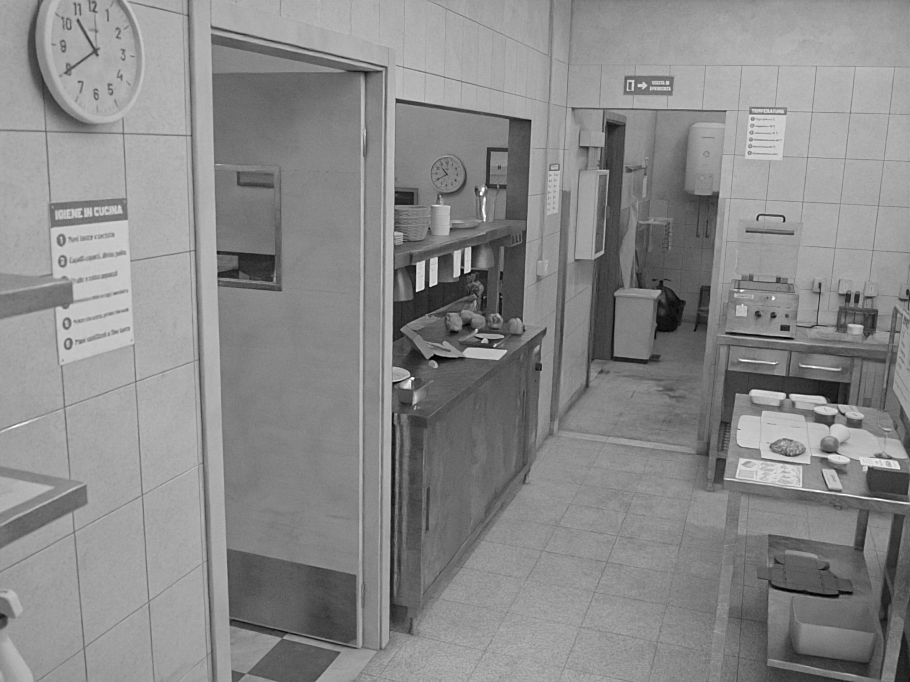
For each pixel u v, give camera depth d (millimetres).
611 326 7890
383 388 3048
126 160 1726
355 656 3221
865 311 4921
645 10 5101
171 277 1898
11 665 1373
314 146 2911
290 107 2912
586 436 5804
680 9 5037
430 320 5290
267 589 3337
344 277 2969
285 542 3266
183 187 1906
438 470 3375
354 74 2815
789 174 5019
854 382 4536
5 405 1497
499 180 6040
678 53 5089
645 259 9868
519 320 4563
